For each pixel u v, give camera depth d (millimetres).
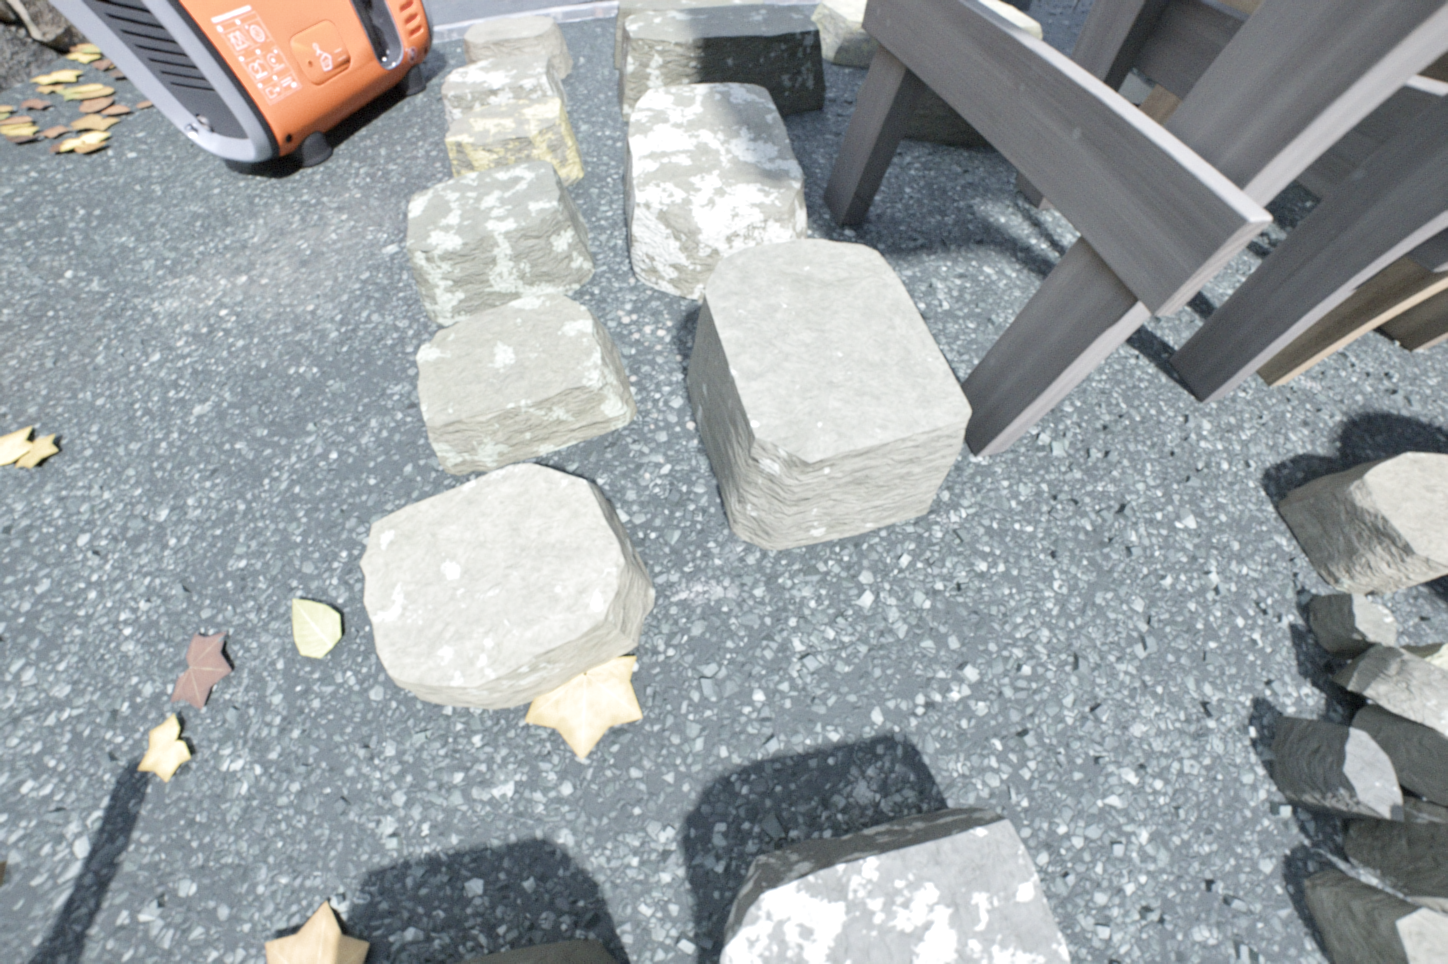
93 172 690
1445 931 243
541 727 331
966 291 549
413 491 414
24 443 421
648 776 318
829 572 389
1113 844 294
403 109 760
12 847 274
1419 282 377
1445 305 507
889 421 301
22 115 780
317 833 289
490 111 582
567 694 336
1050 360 346
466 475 422
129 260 575
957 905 219
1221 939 267
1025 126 305
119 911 260
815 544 400
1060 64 267
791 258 371
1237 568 394
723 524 406
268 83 549
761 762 324
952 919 216
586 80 799
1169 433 463
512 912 276
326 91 623
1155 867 288
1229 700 340
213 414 450
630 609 329
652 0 756
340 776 307
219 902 265
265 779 302
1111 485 432
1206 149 220
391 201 622
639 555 392
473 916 274
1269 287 379
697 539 400
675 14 667
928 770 322
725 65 656
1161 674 351
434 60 866
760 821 307
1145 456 448
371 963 256
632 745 327
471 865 288
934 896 221
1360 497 359
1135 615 374
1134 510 420
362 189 639
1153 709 339
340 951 254
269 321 513
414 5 690
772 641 363
